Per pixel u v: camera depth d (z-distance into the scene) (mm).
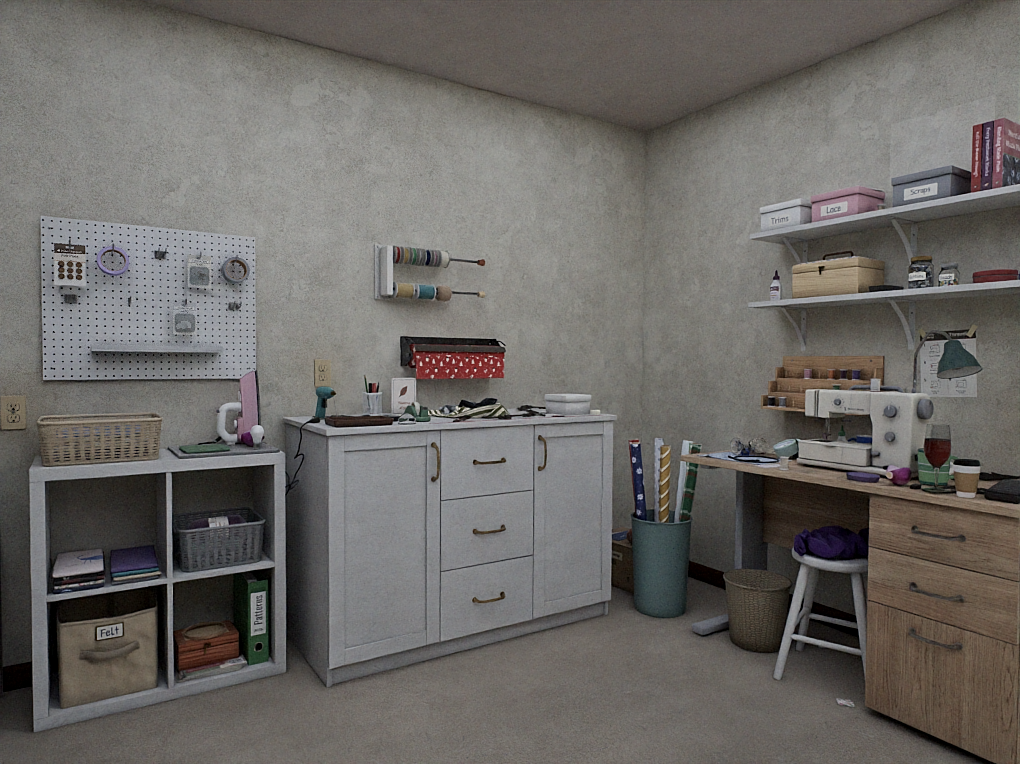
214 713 2147
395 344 3017
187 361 2541
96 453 2125
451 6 2469
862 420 2764
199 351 2473
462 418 2619
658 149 3713
